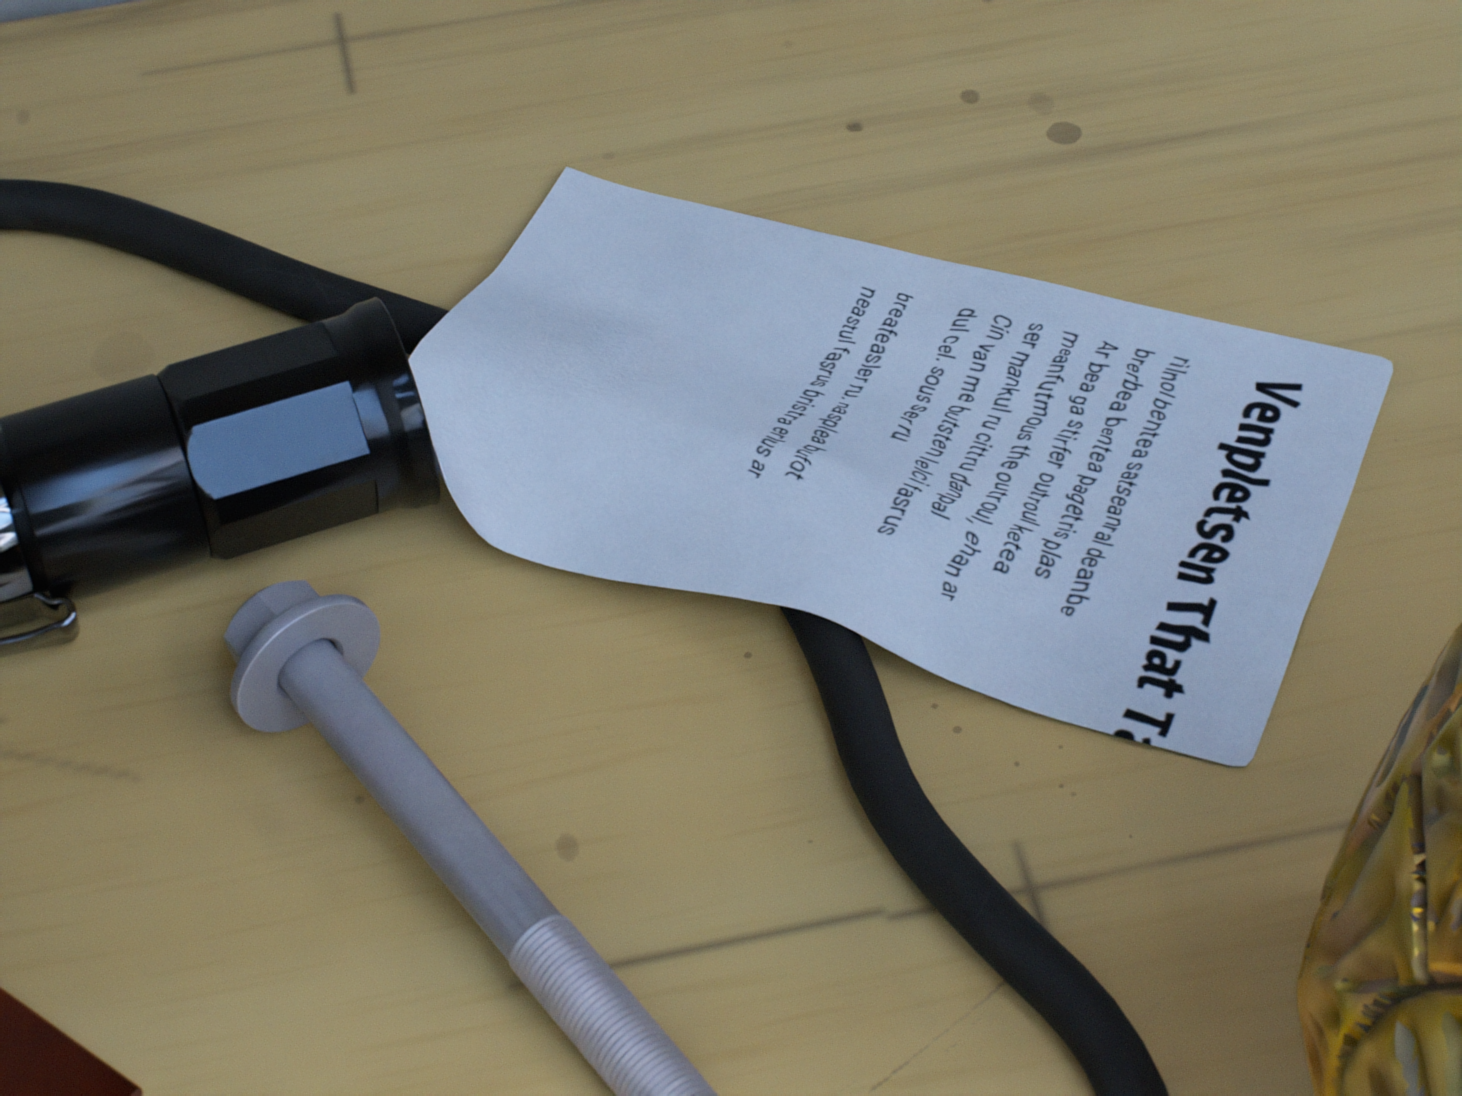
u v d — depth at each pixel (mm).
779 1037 374
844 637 406
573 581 423
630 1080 362
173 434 410
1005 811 395
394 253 468
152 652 417
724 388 441
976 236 466
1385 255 461
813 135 483
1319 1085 306
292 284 454
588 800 398
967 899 378
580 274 462
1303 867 388
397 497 421
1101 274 460
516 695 410
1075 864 389
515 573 425
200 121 489
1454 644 317
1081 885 387
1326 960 306
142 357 455
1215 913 384
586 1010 367
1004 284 458
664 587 415
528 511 426
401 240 470
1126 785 397
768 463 425
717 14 503
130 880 392
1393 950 293
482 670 413
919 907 386
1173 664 409
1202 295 456
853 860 391
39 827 398
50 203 468
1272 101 484
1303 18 497
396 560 427
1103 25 498
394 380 414
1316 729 402
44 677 415
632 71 494
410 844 395
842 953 382
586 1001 367
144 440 409
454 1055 374
